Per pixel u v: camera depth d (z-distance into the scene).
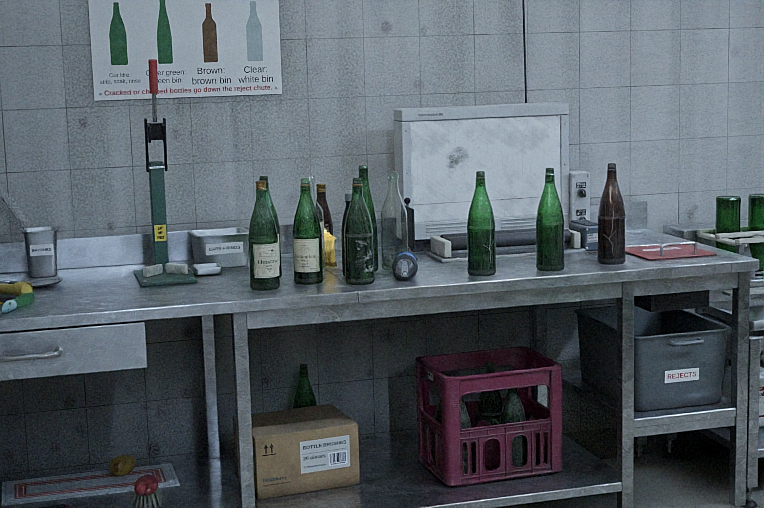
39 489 4.133
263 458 3.979
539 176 4.467
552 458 4.138
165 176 4.310
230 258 4.159
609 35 4.670
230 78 4.317
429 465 4.219
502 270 3.987
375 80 4.458
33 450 4.325
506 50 4.571
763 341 4.301
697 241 4.647
